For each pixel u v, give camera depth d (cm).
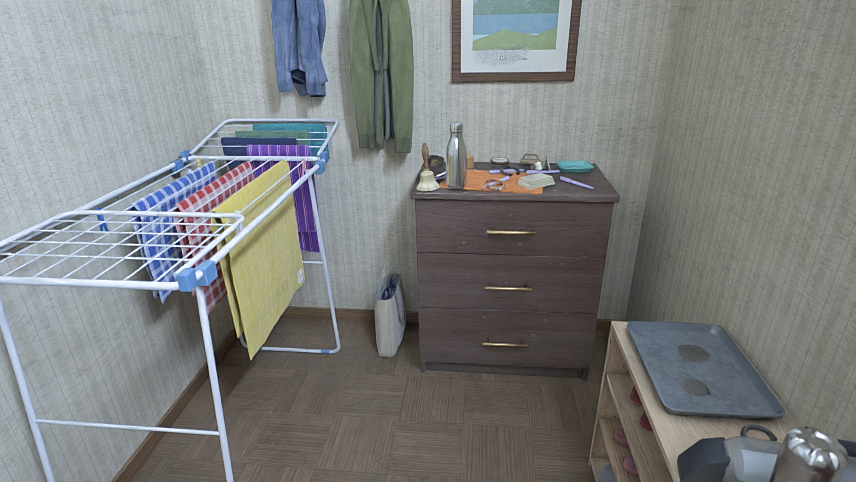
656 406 108.8
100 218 132.2
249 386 199.9
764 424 103.5
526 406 186.7
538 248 174.6
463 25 181.6
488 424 178.9
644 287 201.9
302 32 174.3
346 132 204.3
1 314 109.9
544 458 164.7
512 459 164.6
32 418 118.2
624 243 211.8
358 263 229.7
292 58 179.3
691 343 128.4
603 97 188.0
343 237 224.9
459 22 180.4
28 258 123.2
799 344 104.1
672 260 173.5
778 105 113.7
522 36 181.0
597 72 184.6
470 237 175.6
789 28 110.3
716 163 142.9
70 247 135.8
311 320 242.5
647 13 174.8
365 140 193.3
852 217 90.2
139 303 164.1
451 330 193.1
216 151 209.3
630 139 193.5
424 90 193.9
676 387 113.6
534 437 173.0
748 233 124.9
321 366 210.4
